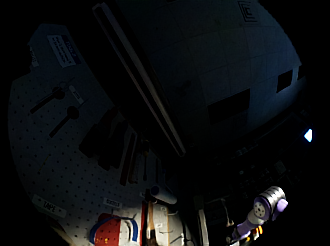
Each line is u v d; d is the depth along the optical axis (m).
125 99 0.510
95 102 0.323
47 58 0.135
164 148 0.754
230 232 0.799
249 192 1.219
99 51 0.351
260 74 1.273
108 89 0.466
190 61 1.307
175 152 0.790
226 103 1.721
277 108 1.736
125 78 0.443
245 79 1.392
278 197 0.056
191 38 1.095
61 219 0.067
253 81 1.390
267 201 0.069
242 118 1.953
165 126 0.537
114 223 0.171
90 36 0.296
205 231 0.360
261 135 1.996
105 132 0.270
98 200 0.180
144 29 1.023
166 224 0.375
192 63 1.324
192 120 1.961
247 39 0.936
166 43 1.157
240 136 2.348
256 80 1.366
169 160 0.823
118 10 0.233
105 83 0.454
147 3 0.769
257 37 0.847
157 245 0.220
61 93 0.188
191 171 1.009
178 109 1.808
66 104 0.201
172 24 0.981
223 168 2.011
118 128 0.410
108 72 0.418
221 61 1.262
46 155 0.112
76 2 0.118
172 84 1.533
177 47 1.189
